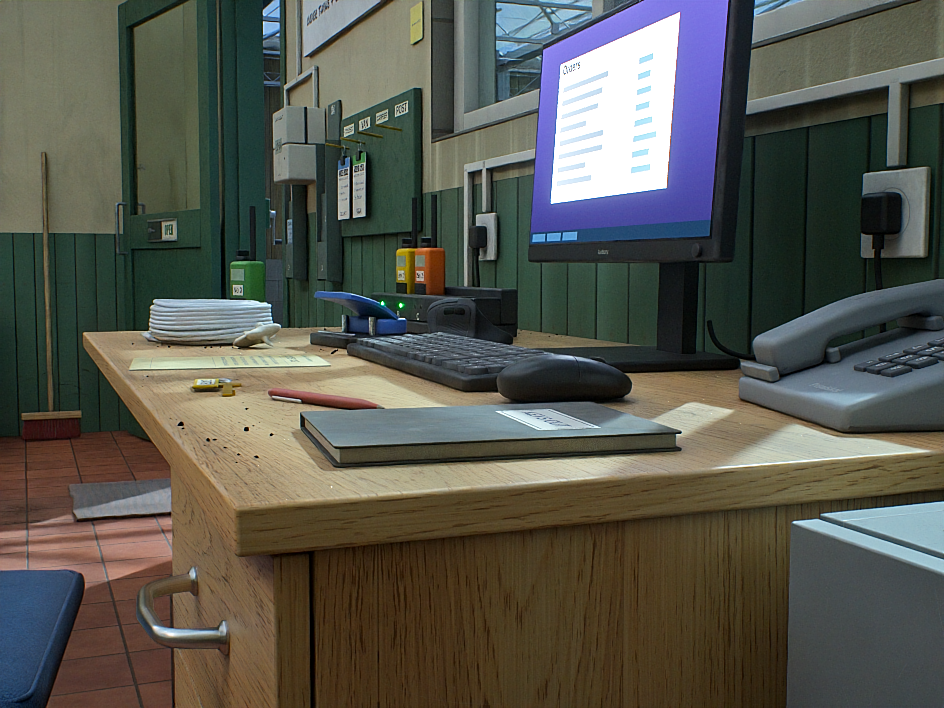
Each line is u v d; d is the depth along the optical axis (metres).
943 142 1.027
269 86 11.621
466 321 1.494
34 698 1.035
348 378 1.084
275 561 0.534
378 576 0.552
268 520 0.519
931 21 1.034
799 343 0.864
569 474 0.591
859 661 0.534
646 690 0.616
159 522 3.668
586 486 0.581
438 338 1.320
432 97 2.293
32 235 5.456
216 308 1.506
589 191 1.272
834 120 1.161
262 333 1.456
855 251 1.138
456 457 0.631
